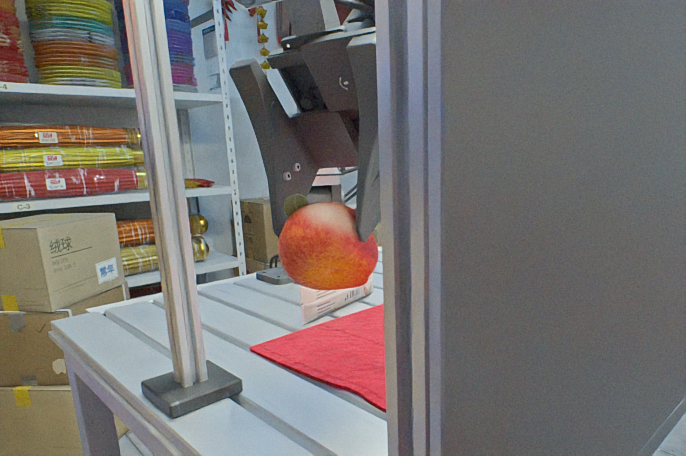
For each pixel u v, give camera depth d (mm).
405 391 169
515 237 169
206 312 619
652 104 241
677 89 263
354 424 357
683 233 312
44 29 1870
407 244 158
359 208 320
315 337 515
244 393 407
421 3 132
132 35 341
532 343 190
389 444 176
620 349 262
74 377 591
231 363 466
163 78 348
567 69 177
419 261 149
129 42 344
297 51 332
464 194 145
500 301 169
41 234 1451
